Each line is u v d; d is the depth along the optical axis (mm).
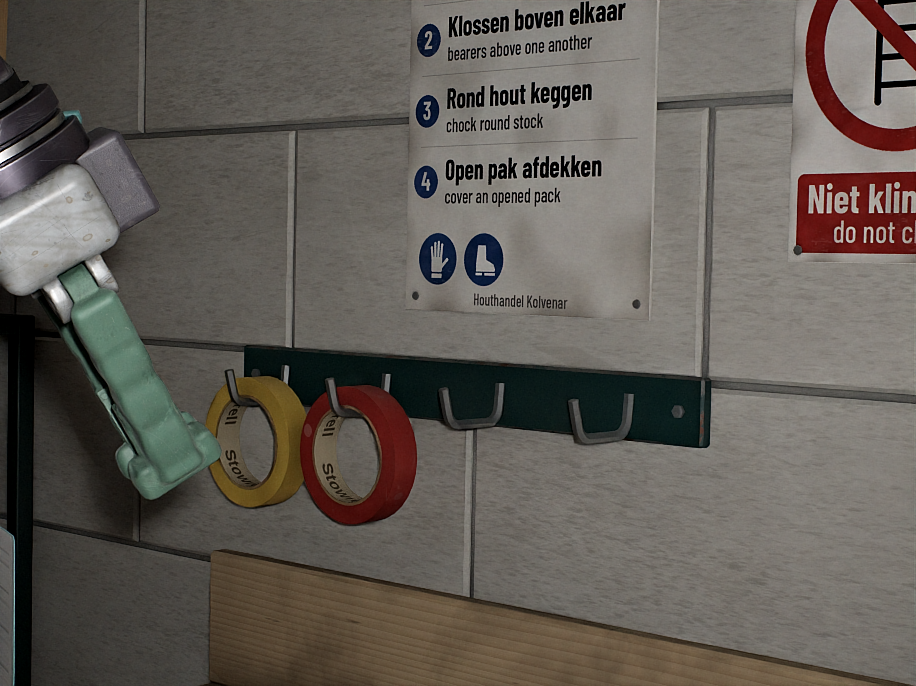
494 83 1349
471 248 1369
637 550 1267
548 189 1314
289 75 1516
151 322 1658
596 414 1275
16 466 1764
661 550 1252
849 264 1143
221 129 1589
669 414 1230
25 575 1776
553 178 1310
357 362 1447
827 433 1157
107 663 1718
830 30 1146
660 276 1248
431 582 1410
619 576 1279
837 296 1149
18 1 1802
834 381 1152
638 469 1265
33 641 1806
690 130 1227
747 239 1197
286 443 1439
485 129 1356
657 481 1253
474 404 1358
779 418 1182
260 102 1543
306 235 1505
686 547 1237
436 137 1393
